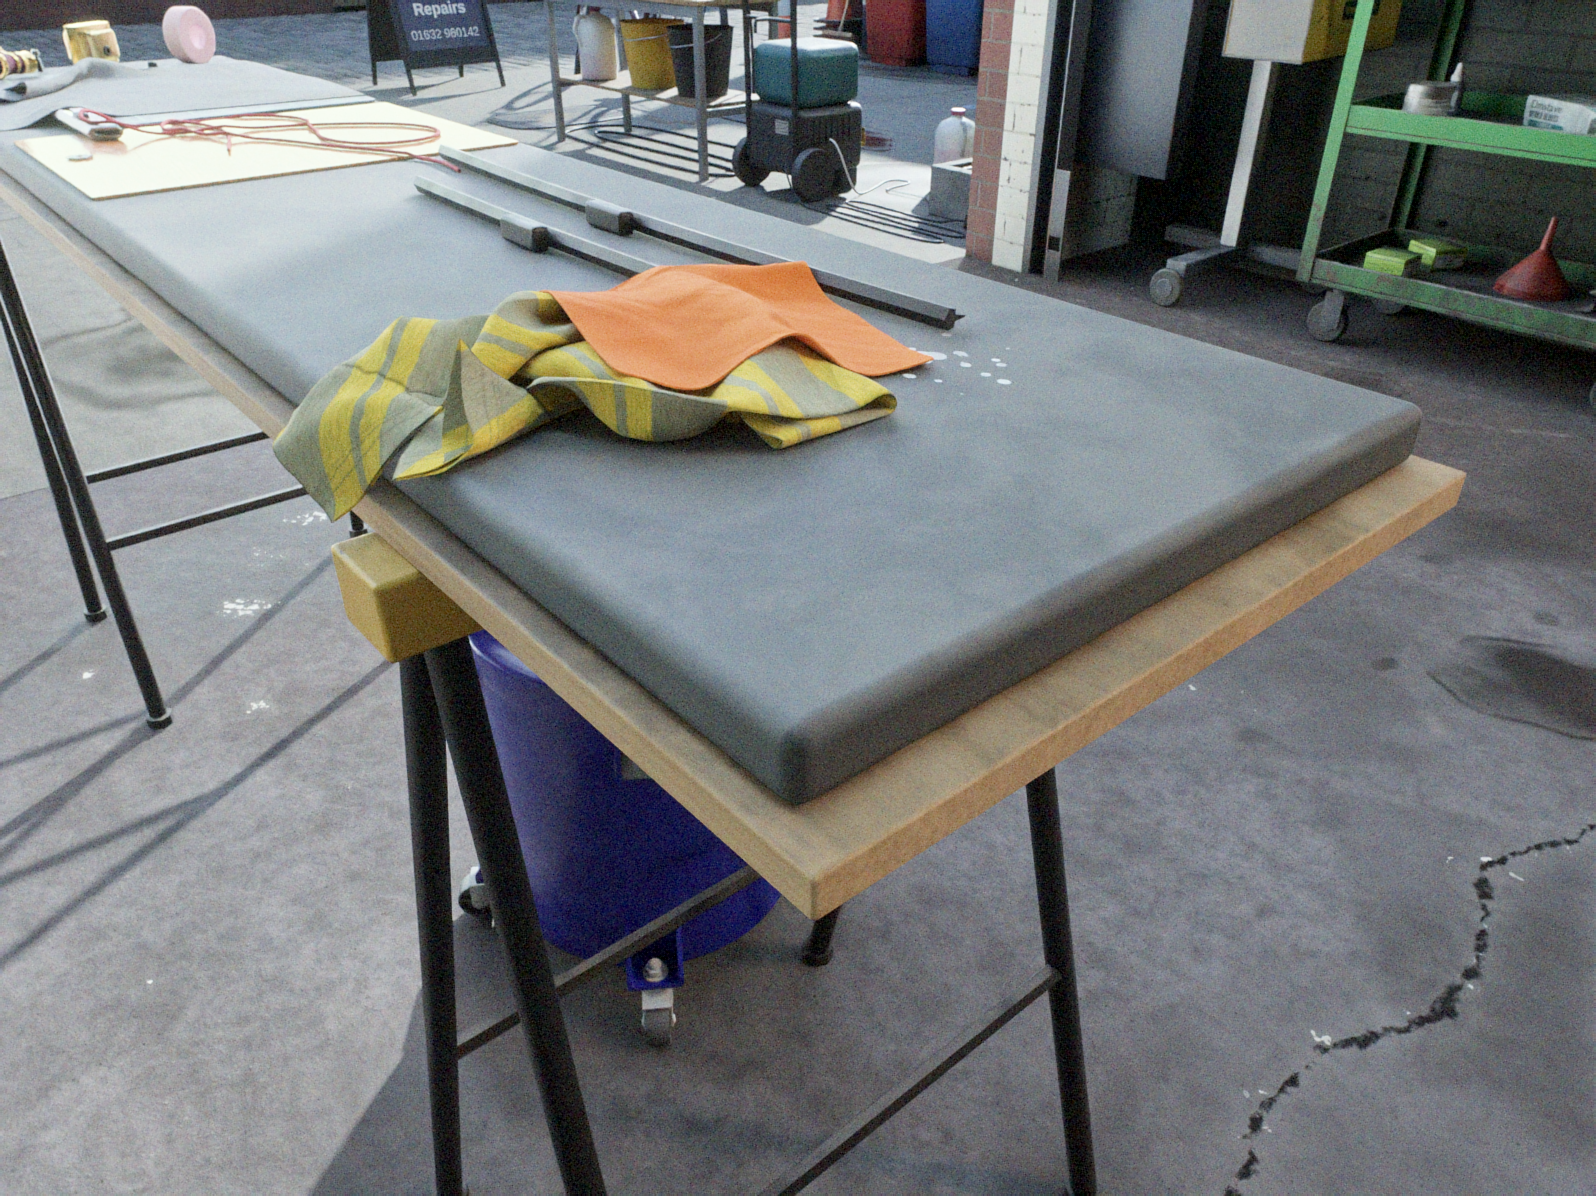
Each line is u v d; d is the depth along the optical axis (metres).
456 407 0.479
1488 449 2.299
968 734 0.366
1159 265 3.435
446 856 0.658
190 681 1.617
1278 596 0.445
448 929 0.705
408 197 0.879
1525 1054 1.100
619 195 0.886
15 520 2.032
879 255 0.740
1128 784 1.432
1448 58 2.788
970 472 0.462
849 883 0.325
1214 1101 1.056
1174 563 0.421
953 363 0.570
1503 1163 1.005
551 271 0.708
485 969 1.185
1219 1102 1.056
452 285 0.682
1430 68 2.804
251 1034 1.117
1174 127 2.981
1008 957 1.199
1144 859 1.321
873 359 0.569
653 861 1.048
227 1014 1.137
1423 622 1.752
